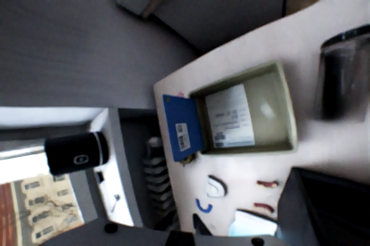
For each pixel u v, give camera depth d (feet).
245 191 0.932
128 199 1.054
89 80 0.991
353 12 0.455
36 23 0.665
